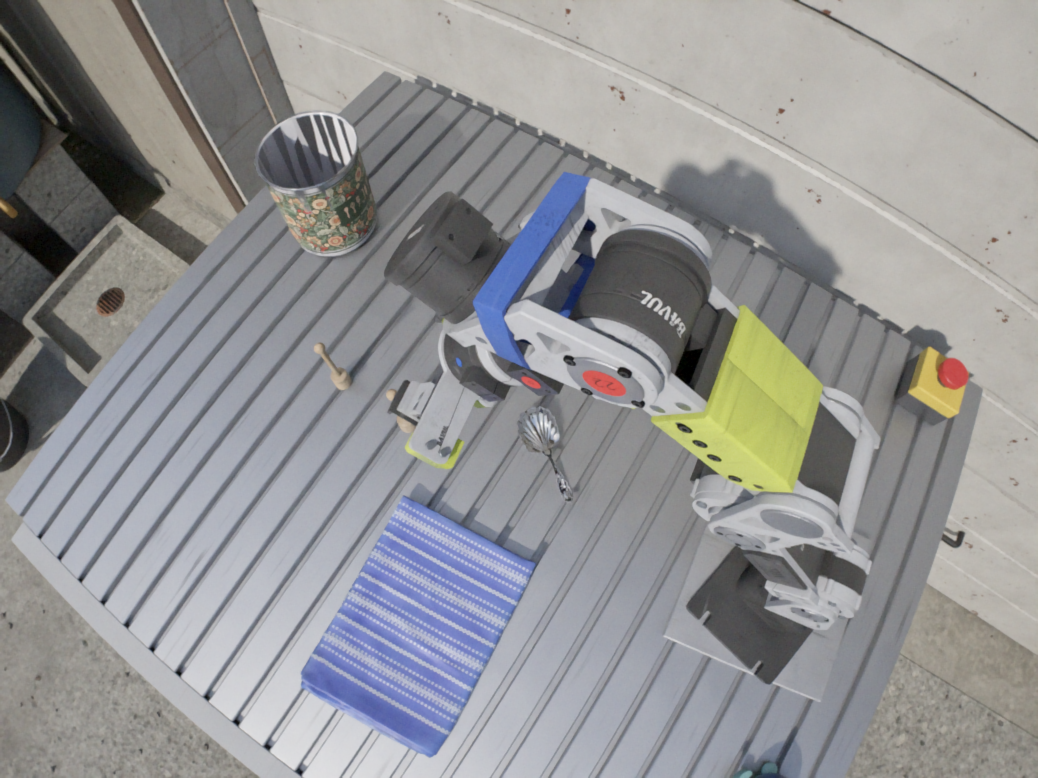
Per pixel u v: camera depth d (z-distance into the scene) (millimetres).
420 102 900
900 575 656
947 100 521
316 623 624
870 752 1283
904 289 762
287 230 820
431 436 390
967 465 972
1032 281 612
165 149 1485
